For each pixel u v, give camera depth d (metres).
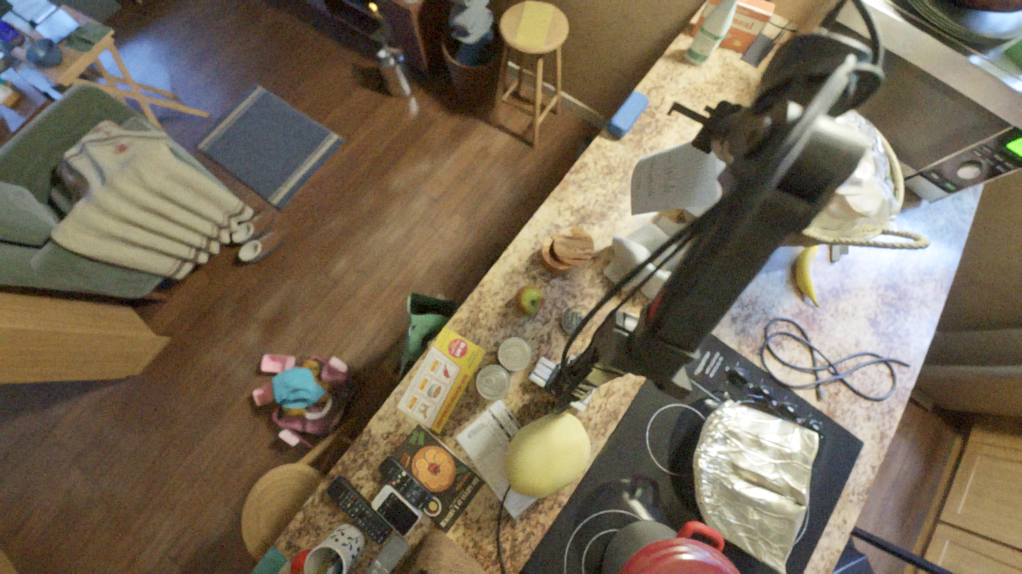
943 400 1.517
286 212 1.900
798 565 0.670
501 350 0.688
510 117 2.035
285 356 1.686
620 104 1.776
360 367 1.684
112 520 1.516
